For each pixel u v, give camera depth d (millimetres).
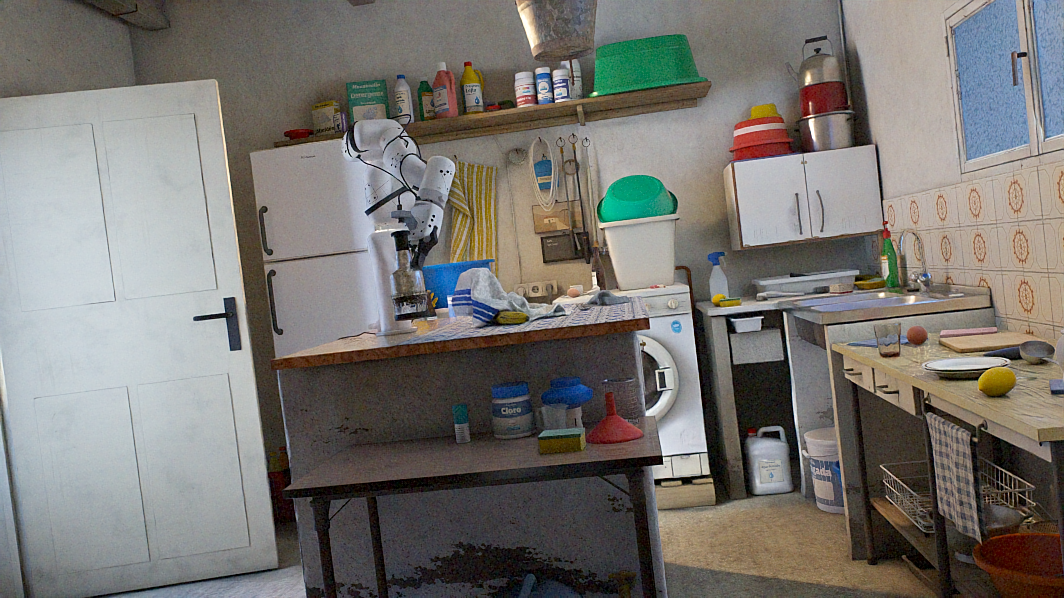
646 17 4362
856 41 4077
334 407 2261
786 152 4022
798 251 4328
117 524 3487
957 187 3041
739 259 4363
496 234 4484
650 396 4117
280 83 4589
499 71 4457
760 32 4303
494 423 2089
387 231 2580
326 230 3870
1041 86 2410
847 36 4214
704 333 4396
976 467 1823
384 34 4514
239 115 4620
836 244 4306
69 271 3451
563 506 2205
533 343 2197
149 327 3492
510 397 2067
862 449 2866
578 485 2198
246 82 4609
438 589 2250
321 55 4558
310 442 2271
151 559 3507
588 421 2189
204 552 3528
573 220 4429
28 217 3430
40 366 3447
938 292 3233
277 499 4314
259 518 3554
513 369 2203
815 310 3091
